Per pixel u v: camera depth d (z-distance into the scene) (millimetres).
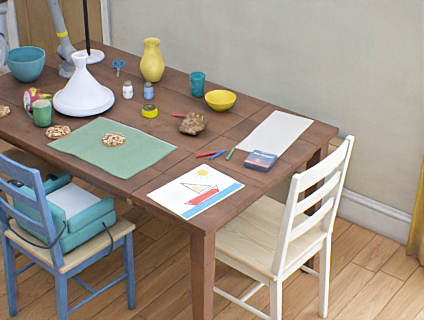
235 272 3571
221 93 3370
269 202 3267
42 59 3504
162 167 2938
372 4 3343
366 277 3543
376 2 3326
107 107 3288
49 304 3379
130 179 2866
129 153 3019
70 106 3250
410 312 3345
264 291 3460
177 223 2797
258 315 3045
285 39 3722
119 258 3653
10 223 3130
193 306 2878
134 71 3654
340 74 3602
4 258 3168
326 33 3557
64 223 2854
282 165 2954
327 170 2760
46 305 3373
